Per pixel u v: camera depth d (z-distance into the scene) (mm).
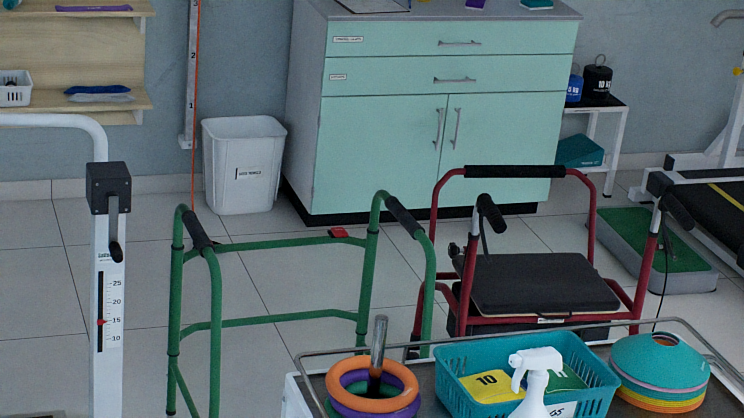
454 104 4744
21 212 4702
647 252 3354
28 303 4121
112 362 3037
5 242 4479
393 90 4632
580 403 2305
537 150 4960
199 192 5017
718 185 5215
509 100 4817
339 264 4588
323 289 4408
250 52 4848
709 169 5334
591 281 3496
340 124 4621
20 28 4497
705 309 4563
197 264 4478
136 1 4536
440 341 2387
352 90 4577
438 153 4815
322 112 4575
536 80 4818
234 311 4210
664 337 2431
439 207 4993
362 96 4602
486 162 4905
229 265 4496
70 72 4628
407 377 2239
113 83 4701
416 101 4684
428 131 4758
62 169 4801
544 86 4842
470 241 3213
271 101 4967
